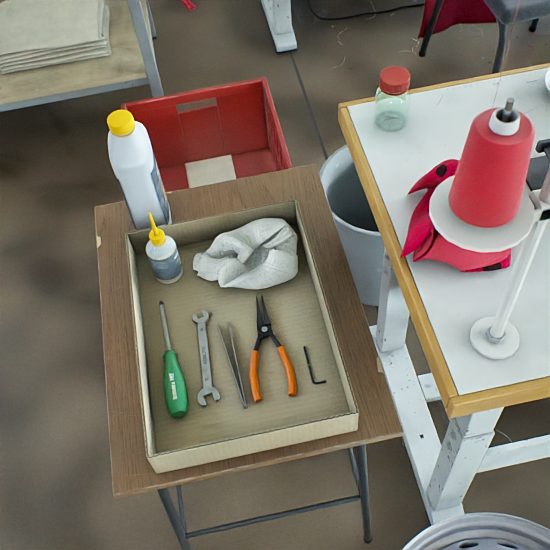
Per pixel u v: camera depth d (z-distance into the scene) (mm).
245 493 1544
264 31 2488
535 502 1487
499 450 1213
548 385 840
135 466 954
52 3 2178
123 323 1089
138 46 2135
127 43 2148
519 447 1214
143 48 1991
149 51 2003
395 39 2408
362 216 1860
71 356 1778
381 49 2383
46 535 1523
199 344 1046
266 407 984
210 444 901
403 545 1457
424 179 951
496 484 1515
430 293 926
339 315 1068
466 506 1493
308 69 2351
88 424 1667
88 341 1800
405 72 1045
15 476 1606
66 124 2283
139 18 1913
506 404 862
